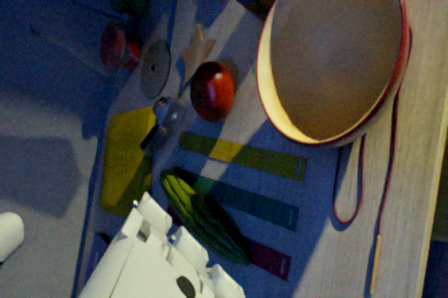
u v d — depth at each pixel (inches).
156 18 25.36
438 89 12.78
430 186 12.56
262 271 16.75
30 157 25.90
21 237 4.42
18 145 25.21
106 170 26.41
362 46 14.48
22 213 25.92
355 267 13.93
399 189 13.22
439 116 12.65
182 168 21.46
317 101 15.34
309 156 15.88
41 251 27.26
